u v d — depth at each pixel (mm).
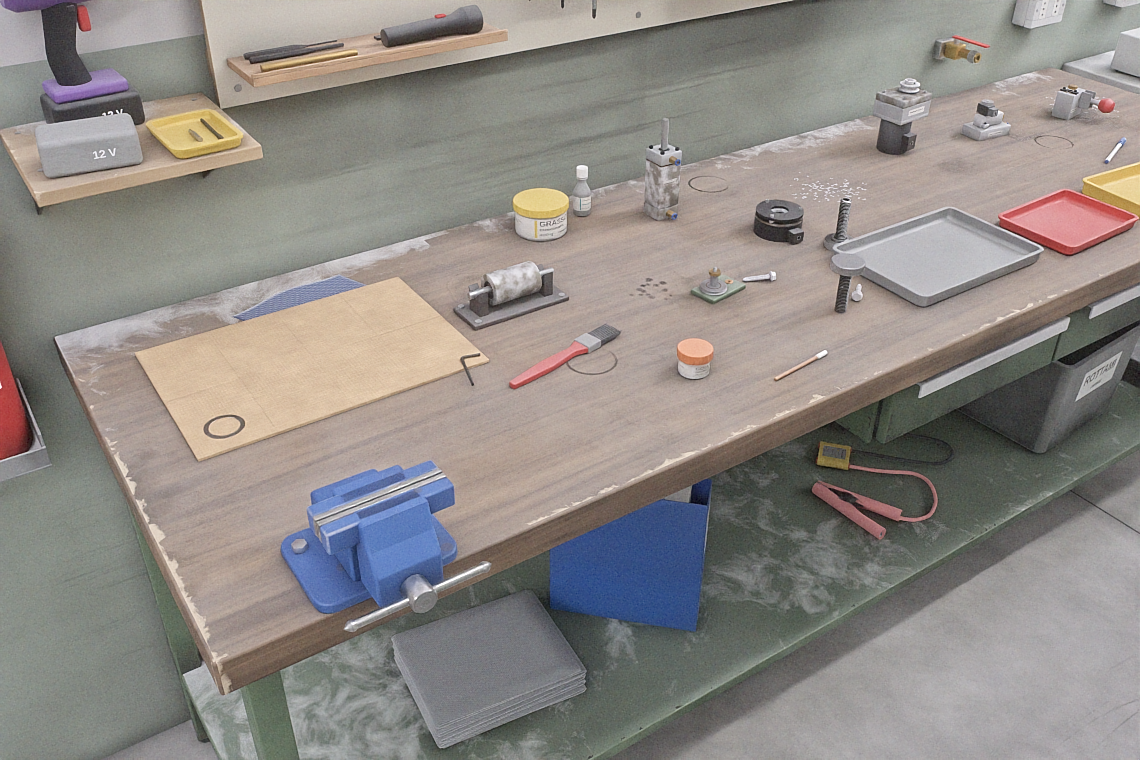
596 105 1950
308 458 1340
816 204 1986
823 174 2105
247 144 1366
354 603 1128
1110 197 1980
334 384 1470
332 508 1072
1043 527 2580
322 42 1550
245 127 1599
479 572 1108
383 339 1569
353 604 1128
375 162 1750
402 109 1733
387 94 1705
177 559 1187
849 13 2206
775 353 1553
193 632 1127
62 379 1621
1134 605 2364
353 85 1665
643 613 2031
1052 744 2055
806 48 2183
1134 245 1856
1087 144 2253
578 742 1819
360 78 1634
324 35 1570
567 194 2009
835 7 2175
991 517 2309
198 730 2020
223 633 1097
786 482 2405
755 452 1423
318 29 1560
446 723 1773
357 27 1593
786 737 2068
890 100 2137
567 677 1865
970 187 2058
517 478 1310
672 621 2027
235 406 1425
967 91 2531
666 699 1896
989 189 2051
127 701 1983
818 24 2170
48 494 1697
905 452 2499
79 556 1781
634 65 1956
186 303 1663
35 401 1613
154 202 1574
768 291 1707
